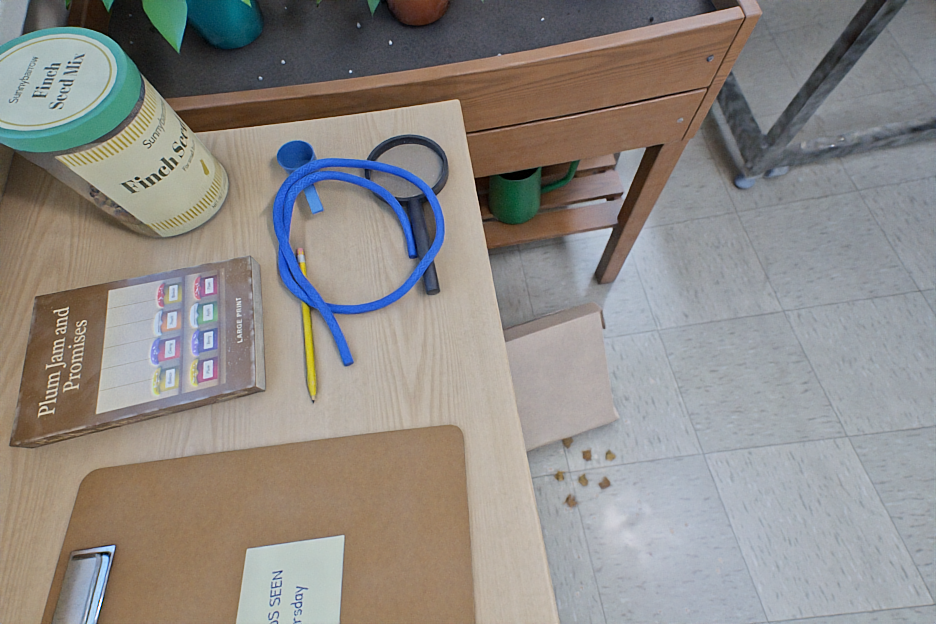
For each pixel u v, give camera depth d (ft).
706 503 3.490
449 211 1.697
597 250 4.345
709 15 1.988
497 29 2.194
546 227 3.458
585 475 3.590
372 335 1.521
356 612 1.220
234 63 2.183
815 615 3.231
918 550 3.351
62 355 1.477
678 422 3.711
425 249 1.573
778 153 4.092
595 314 3.083
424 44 2.186
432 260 1.539
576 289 4.200
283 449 1.382
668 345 3.955
